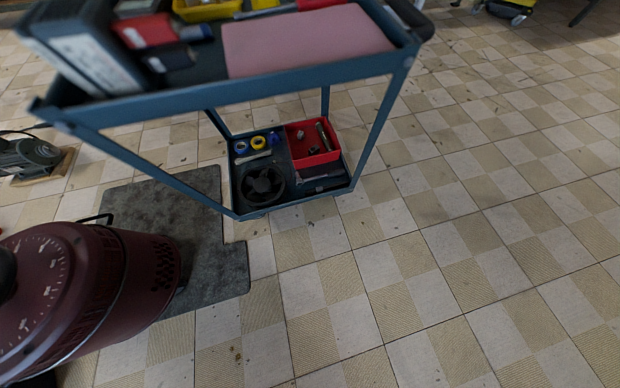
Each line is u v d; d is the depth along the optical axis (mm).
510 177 829
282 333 584
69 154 881
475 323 593
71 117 188
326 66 216
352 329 587
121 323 436
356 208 768
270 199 603
